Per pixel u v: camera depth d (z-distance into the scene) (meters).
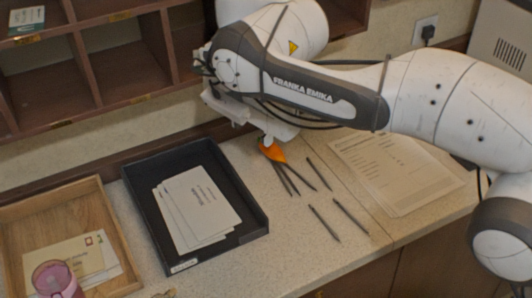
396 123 0.589
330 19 1.158
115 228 1.182
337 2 1.192
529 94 0.528
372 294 1.312
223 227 1.169
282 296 1.055
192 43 1.099
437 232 1.260
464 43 1.634
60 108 0.947
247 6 0.713
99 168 1.255
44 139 1.171
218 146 1.303
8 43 0.792
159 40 0.964
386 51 1.534
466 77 0.548
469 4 1.578
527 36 1.380
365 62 0.747
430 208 1.208
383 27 1.463
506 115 0.523
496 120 0.526
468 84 0.543
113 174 1.288
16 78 1.021
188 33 1.130
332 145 1.371
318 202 1.231
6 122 0.921
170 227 1.178
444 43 1.617
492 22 1.468
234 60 0.638
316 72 0.599
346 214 1.199
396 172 1.292
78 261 1.109
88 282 1.075
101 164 1.260
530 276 0.528
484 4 1.472
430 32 1.520
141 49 1.087
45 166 1.218
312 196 1.245
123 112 1.226
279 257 1.120
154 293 1.063
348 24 1.140
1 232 1.153
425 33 1.520
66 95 0.975
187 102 1.299
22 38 0.796
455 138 0.557
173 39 1.113
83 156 1.252
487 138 0.535
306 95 0.612
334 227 1.175
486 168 0.595
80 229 1.183
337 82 0.585
